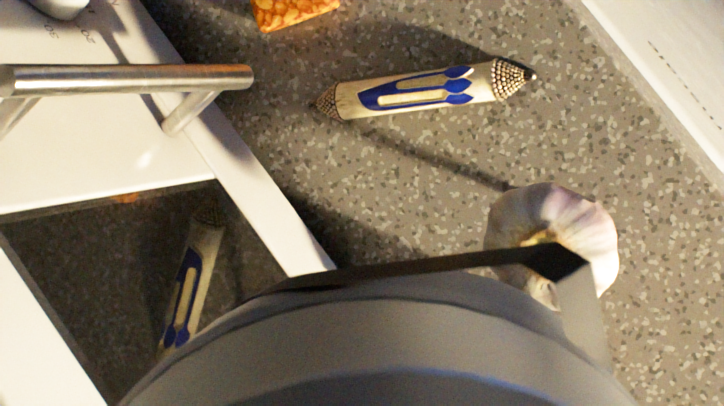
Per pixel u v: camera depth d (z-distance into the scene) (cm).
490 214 51.6
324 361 11.8
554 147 56.4
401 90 57.9
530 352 12.7
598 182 55.7
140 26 60.8
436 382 11.3
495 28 56.9
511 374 11.9
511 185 57.4
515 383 11.7
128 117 53.9
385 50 59.3
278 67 61.8
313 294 13.7
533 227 50.2
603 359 14.6
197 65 51.9
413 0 58.4
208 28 63.2
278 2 59.8
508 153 57.3
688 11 97.8
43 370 39.1
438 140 58.7
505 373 11.8
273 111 62.1
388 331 12.4
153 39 60.9
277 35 61.6
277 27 60.4
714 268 54.0
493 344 12.5
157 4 64.3
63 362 40.1
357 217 60.8
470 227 58.5
